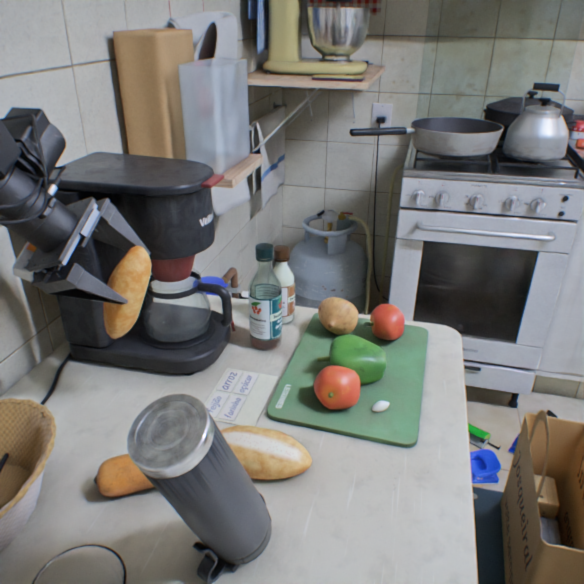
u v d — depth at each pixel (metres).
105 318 0.729
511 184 1.571
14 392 0.834
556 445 0.936
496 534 0.964
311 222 2.441
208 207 0.804
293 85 1.611
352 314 0.939
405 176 1.632
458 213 1.651
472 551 0.597
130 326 0.746
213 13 1.344
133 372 0.881
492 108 1.798
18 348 0.871
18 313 0.859
